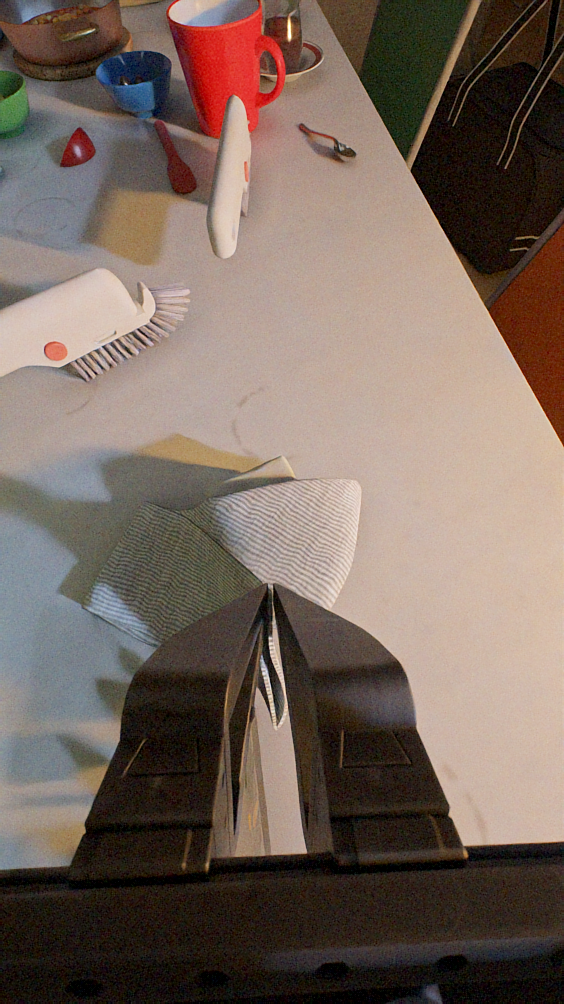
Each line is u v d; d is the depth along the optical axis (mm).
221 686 63
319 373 268
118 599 198
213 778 54
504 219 1169
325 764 56
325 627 88
